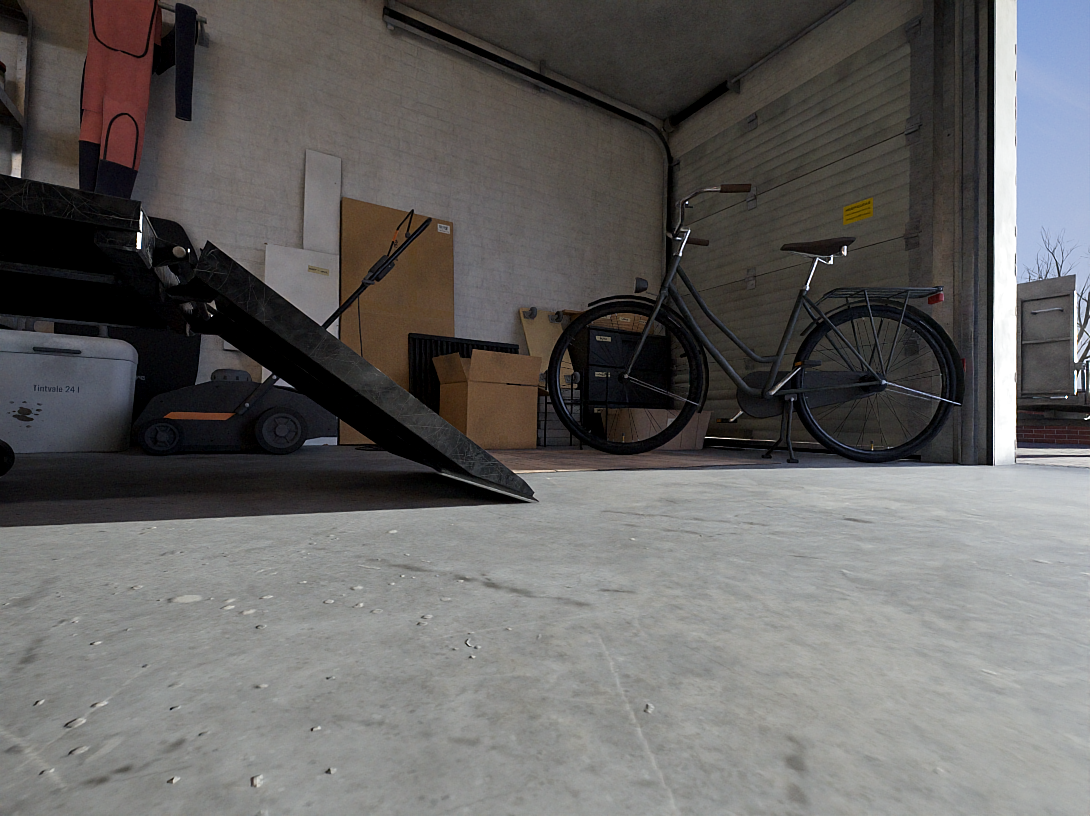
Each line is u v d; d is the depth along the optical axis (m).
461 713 0.252
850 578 0.493
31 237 0.594
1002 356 2.237
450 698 0.265
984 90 2.255
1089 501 1.095
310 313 2.514
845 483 1.337
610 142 3.672
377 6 2.819
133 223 0.549
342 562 0.507
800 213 2.934
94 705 0.251
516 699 0.265
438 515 0.764
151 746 0.221
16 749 0.217
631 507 0.877
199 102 2.387
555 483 1.191
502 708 0.257
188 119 2.248
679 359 3.719
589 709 0.258
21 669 0.284
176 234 2.291
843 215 2.719
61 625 0.343
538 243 3.349
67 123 2.145
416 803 0.192
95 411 1.775
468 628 0.354
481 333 3.130
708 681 0.289
